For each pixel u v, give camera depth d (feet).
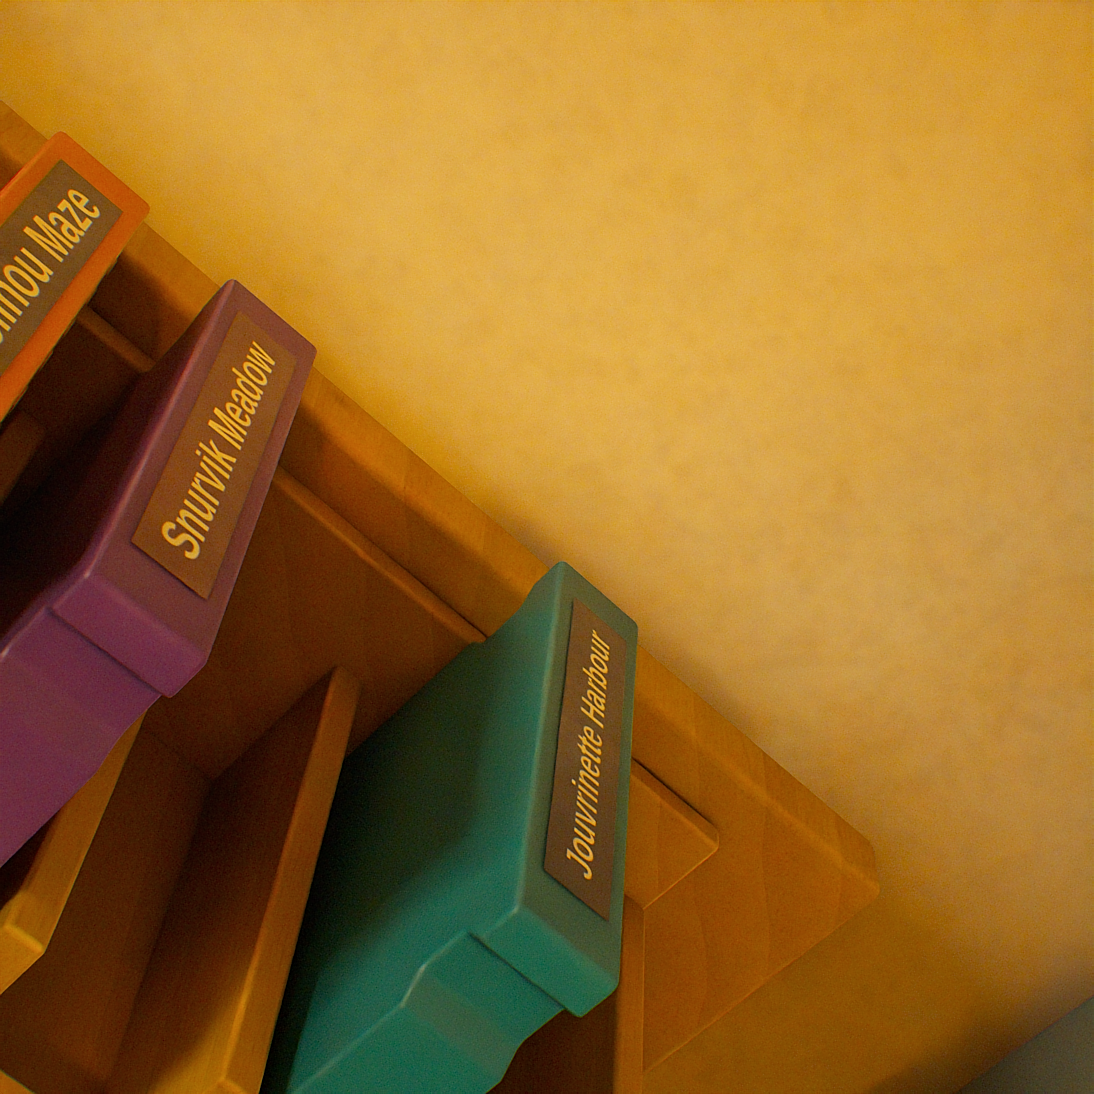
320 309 1.145
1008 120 1.070
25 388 0.801
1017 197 1.088
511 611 1.103
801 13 1.051
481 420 1.169
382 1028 0.814
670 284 1.124
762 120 1.078
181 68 1.086
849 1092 1.380
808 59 1.062
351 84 1.084
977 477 1.165
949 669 1.224
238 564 0.802
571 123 1.086
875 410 1.150
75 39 1.083
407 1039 0.815
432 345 1.150
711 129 1.082
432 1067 0.821
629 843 1.141
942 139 1.076
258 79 1.086
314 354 0.988
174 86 1.091
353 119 1.093
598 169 1.096
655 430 1.165
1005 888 1.293
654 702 1.126
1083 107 1.064
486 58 1.073
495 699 0.970
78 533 0.805
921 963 1.325
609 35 1.063
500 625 1.107
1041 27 1.046
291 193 1.114
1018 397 1.141
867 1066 1.368
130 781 1.089
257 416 0.896
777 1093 1.384
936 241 1.103
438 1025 0.814
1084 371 1.132
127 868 1.039
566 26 1.062
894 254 1.108
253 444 0.876
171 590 0.753
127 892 1.027
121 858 1.041
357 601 1.080
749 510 1.185
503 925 0.786
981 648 1.216
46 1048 0.915
